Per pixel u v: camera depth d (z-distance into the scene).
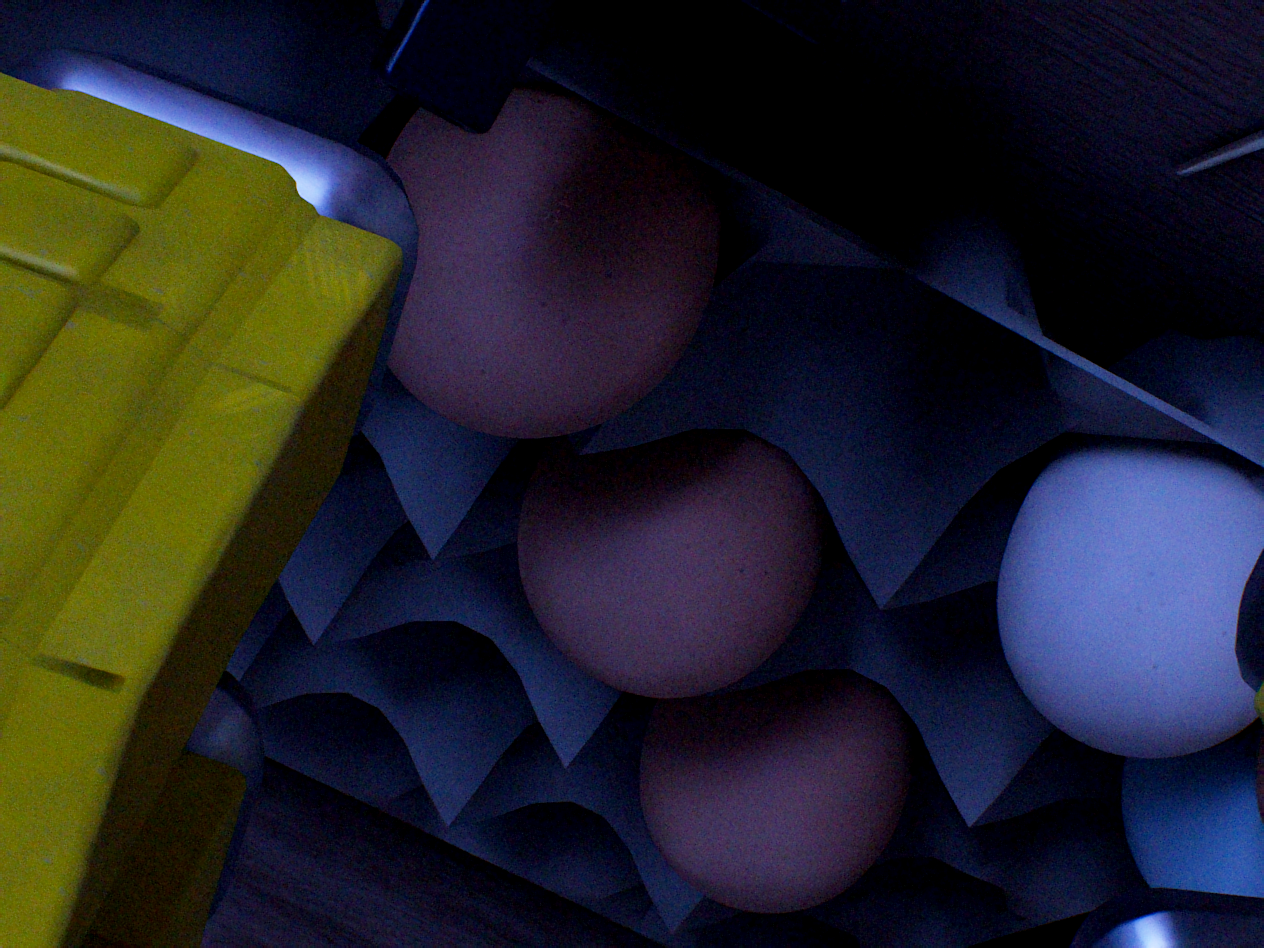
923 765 0.555
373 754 0.666
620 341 0.399
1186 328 0.455
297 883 0.690
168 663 0.113
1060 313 0.463
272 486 0.126
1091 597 0.428
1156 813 0.495
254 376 0.128
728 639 0.463
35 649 0.110
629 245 0.397
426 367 0.402
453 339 0.397
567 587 0.463
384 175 0.143
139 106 0.141
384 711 0.619
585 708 0.563
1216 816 0.488
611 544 0.458
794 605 0.469
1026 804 0.531
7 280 0.126
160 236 0.133
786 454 0.468
